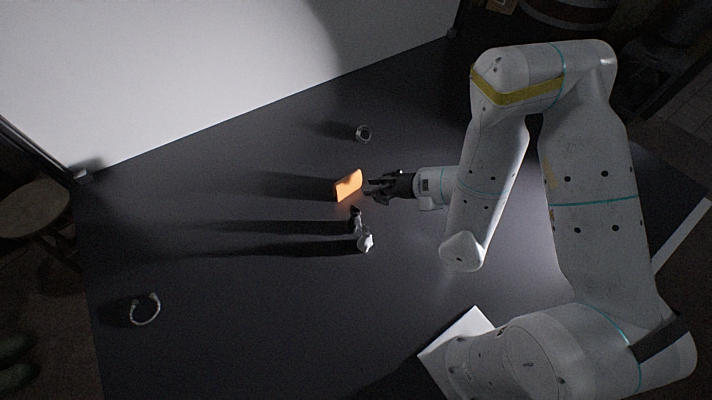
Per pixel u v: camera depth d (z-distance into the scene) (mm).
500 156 481
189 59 941
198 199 962
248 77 1104
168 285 802
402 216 942
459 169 565
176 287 800
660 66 1976
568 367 335
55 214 1265
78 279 1557
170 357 705
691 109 2488
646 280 358
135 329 738
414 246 884
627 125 2337
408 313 775
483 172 510
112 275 814
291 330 746
